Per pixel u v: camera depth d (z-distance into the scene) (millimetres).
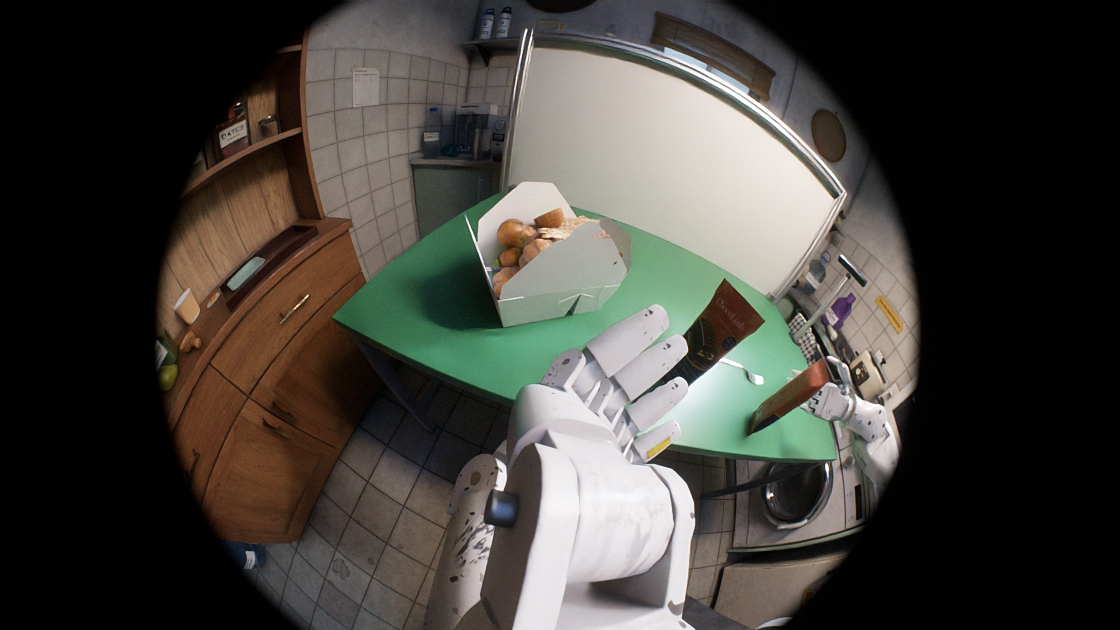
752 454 261
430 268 444
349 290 599
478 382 299
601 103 520
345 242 513
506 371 318
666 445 88
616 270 340
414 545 546
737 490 598
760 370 411
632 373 79
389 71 428
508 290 293
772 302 754
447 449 853
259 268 276
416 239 1315
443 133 1027
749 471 769
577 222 394
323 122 358
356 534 489
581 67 427
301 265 384
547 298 340
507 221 356
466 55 693
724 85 277
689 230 760
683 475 883
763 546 395
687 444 274
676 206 714
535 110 595
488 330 360
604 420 75
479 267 468
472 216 647
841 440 282
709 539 625
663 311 68
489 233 390
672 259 701
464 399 1022
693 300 544
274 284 307
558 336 376
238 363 228
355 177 669
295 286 384
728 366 399
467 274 446
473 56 724
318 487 534
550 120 616
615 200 788
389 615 275
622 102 495
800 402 190
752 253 692
